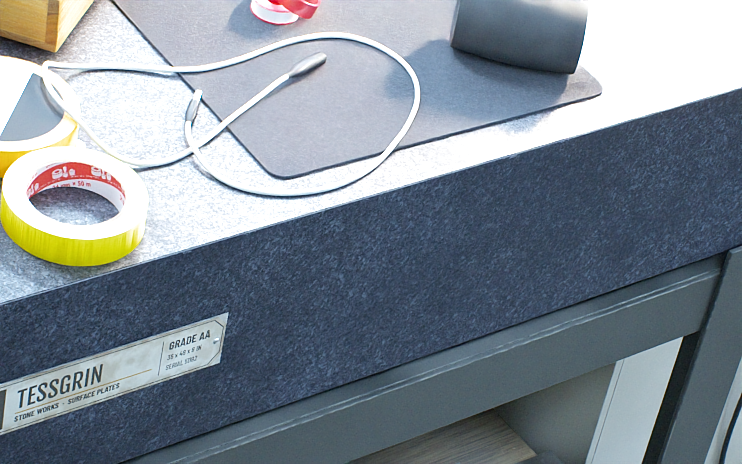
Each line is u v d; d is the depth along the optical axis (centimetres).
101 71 184.8
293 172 178.6
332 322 185.0
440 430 259.9
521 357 205.3
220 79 186.9
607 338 212.7
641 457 267.7
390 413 197.3
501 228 192.2
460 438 259.5
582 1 209.3
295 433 190.2
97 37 188.7
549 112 193.3
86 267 164.6
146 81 185.0
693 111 200.1
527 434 268.0
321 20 197.2
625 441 263.0
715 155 206.5
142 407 176.1
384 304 188.0
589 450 259.1
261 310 178.3
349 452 196.9
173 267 168.8
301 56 192.1
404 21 199.8
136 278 167.0
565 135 191.0
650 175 201.8
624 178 199.5
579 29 193.6
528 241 195.8
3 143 170.4
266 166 178.5
